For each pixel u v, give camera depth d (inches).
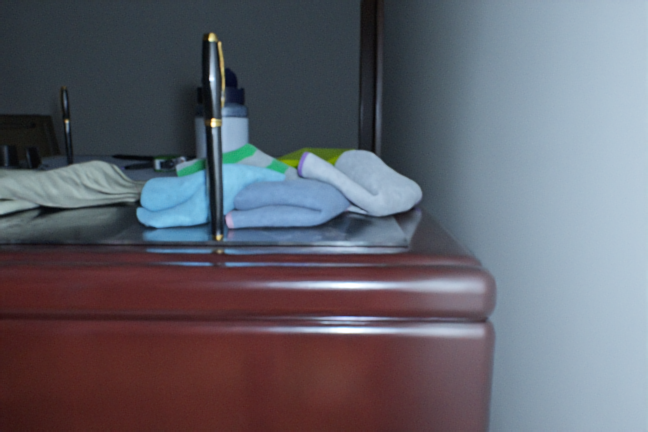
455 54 20.84
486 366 11.67
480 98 17.26
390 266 11.74
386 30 48.33
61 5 88.90
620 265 8.80
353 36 88.87
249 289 11.42
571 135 10.64
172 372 11.81
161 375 11.83
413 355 11.61
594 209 9.69
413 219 17.12
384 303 11.40
